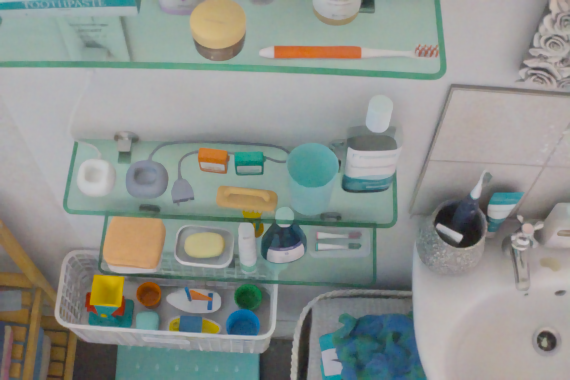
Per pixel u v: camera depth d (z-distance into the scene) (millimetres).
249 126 1152
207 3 776
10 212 1475
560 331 1420
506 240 1344
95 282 1592
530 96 1026
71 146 1226
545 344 1418
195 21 765
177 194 1131
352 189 1132
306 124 1140
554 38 876
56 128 1176
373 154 1039
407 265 1627
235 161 1120
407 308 1577
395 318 1435
